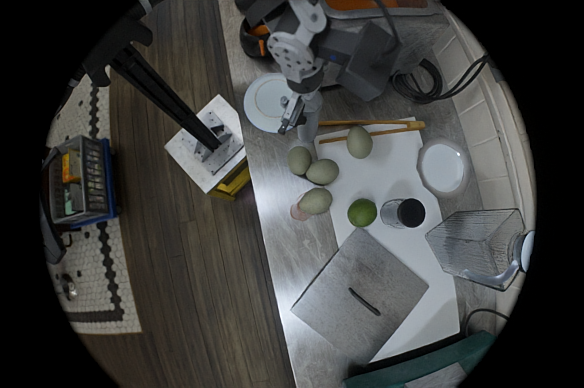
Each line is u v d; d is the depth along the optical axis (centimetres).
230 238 142.9
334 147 53.3
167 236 143.6
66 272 142.7
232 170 100.5
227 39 56.3
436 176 51.8
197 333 138.6
